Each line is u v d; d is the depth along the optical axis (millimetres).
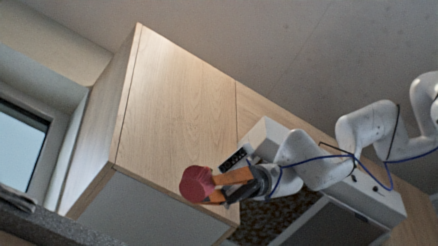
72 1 2388
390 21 2435
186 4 2394
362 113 1422
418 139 1456
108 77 2113
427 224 2448
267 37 2482
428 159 2875
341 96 2658
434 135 1427
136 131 1728
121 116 1733
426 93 1415
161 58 2078
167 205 1677
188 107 1973
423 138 1449
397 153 1446
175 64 2107
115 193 1650
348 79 2604
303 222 2042
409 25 2446
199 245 1775
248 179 1209
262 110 2259
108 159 1581
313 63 2556
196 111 1986
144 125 1769
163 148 1750
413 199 2527
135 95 1843
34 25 2337
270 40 2491
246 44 2502
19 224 926
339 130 1424
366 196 1999
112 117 1764
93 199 1664
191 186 1160
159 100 1901
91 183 1628
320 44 2501
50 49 2296
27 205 922
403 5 2392
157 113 1848
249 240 2103
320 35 2476
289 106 2691
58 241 949
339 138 1427
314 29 2459
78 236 958
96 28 2460
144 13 2419
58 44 2347
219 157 1888
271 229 2069
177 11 2413
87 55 2412
